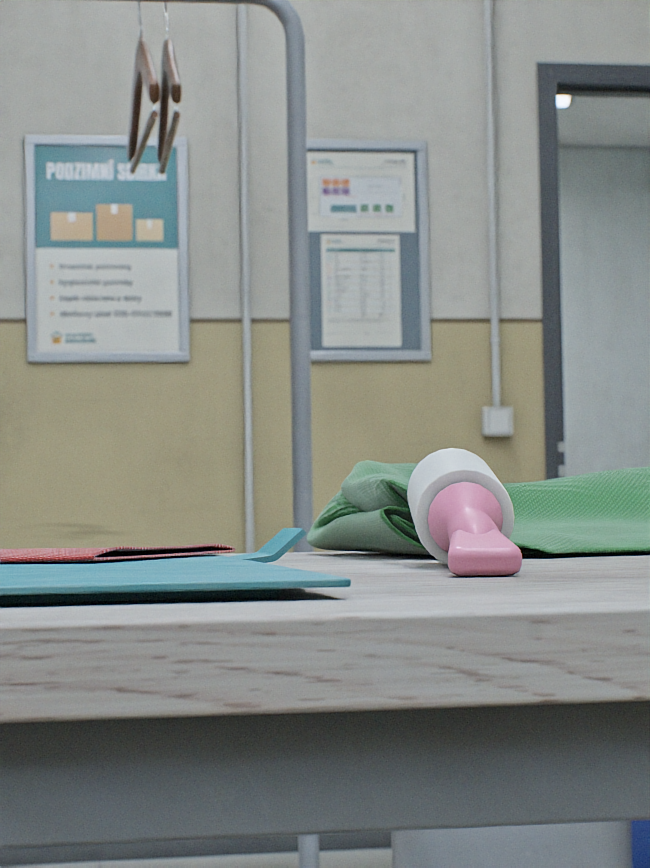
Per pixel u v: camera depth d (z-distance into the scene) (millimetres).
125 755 560
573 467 9614
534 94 5240
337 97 5150
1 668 518
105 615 545
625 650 547
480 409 5175
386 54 5177
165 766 562
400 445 5134
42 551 873
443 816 575
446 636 538
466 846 2555
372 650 535
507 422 5140
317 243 5117
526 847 2538
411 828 573
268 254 5100
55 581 629
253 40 5119
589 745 583
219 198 5085
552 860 2542
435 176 5184
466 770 576
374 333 5131
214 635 528
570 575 801
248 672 529
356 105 5157
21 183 5002
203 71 5093
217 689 527
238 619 530
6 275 4985
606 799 583
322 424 5102
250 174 5101
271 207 5107
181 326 5041
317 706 532
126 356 5014
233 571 703
